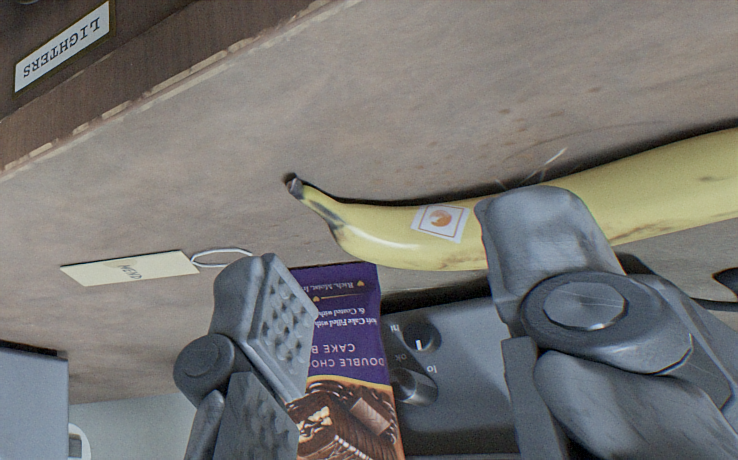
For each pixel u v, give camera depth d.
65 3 0.396
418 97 0.277
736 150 0.278
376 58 0.255
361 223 0.352
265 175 0.344
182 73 0.274
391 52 0.251
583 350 0.078
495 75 0.261
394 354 0.486
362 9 0.231
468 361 0.449
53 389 0.701
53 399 0.697
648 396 0.075
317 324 0.435
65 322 0.627
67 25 0.385
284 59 0.257
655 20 0.233
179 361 0.121
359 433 0.402
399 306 0.539
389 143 0.311
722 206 0.282
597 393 0.075
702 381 0.079
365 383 0.411
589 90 0.268
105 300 0.558
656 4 0.226
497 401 0.430
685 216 0.289
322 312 0.437
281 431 0.110
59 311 0.594
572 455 0.076
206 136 0.311
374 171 0.336
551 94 0.272
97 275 0.490
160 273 0.480
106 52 0.351
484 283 0.482
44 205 0.388
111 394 0.989
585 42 0.243
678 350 0.077
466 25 0.236
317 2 0.234
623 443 0.071
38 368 0.700
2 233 0.430
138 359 0.762
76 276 0.494
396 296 0.516
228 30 0.262
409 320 0.487
